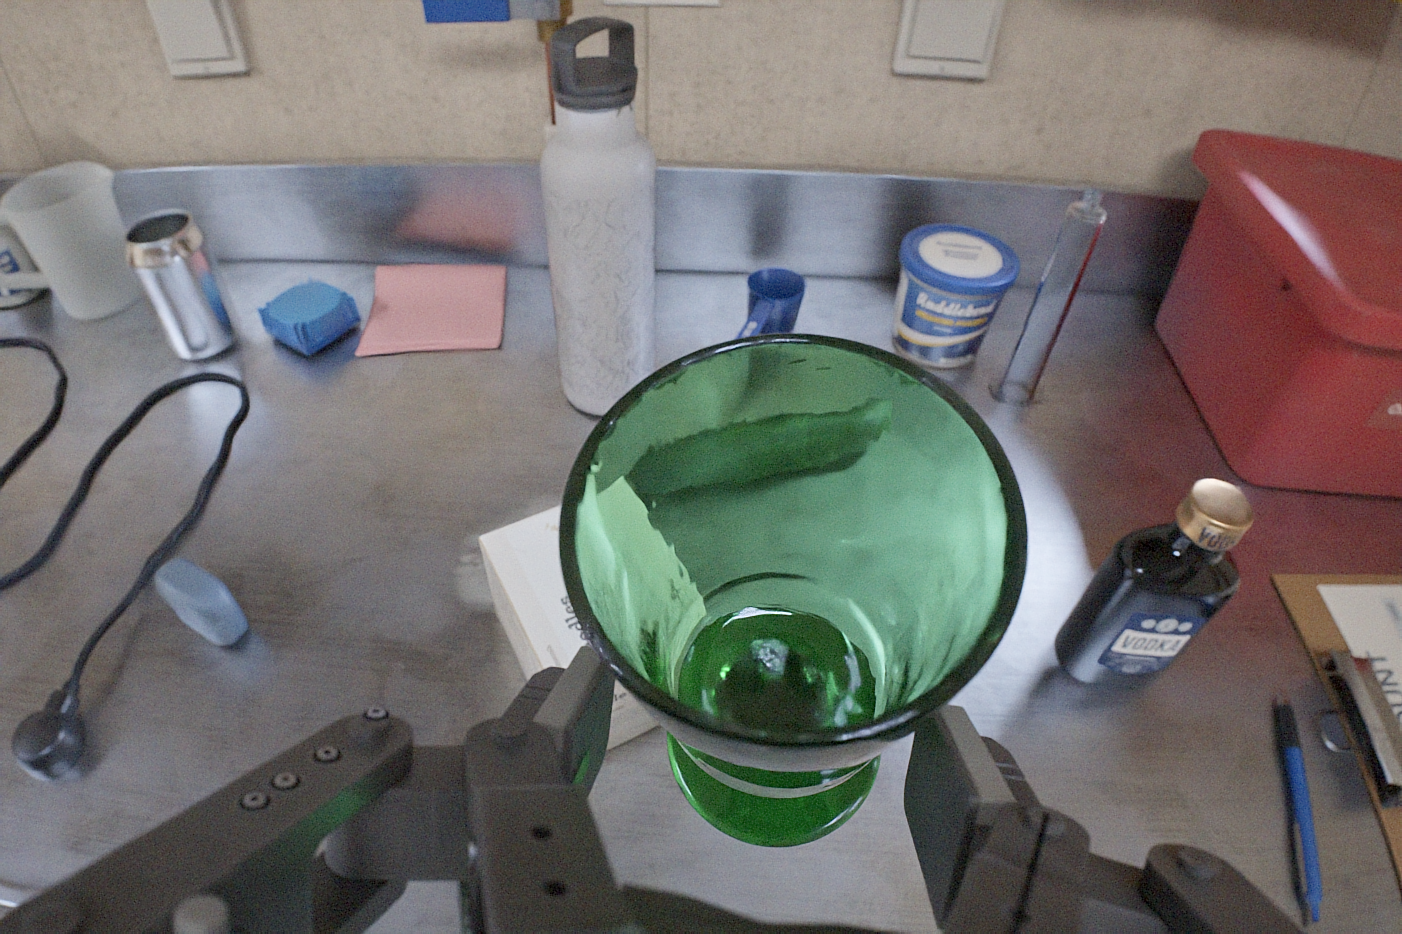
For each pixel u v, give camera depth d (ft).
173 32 2.059
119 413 2.073
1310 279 1.460
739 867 1.270
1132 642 1.339
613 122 1.507
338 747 0.340
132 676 1.530
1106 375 2.071
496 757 0.347
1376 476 1.698
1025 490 1.802
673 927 0.256
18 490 1.888
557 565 1.383
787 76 2.069
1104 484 1.808
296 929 0.290
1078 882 0.288
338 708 1.480
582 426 1.986
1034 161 2.150
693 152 2.250
